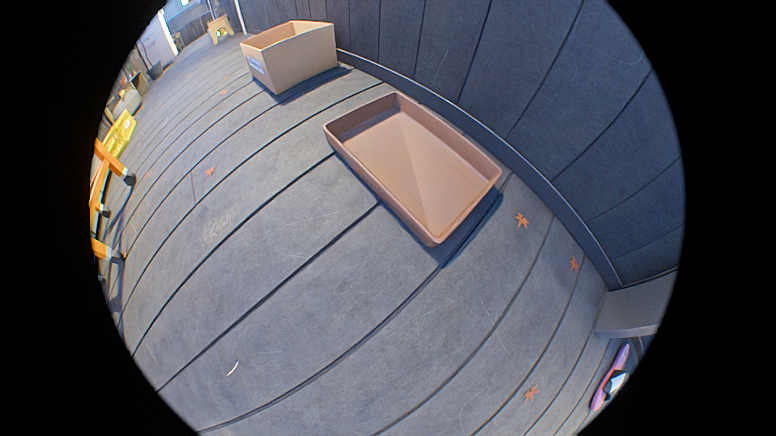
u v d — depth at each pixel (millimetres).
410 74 418
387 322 248
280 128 402
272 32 472
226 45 958
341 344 226
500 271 282
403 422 167
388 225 311
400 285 270
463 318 249
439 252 295
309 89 479
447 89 375
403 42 356
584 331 212
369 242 297
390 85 493
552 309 247
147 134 441
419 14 271
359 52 477
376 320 246
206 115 446
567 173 266
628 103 97
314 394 182
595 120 167
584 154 216
